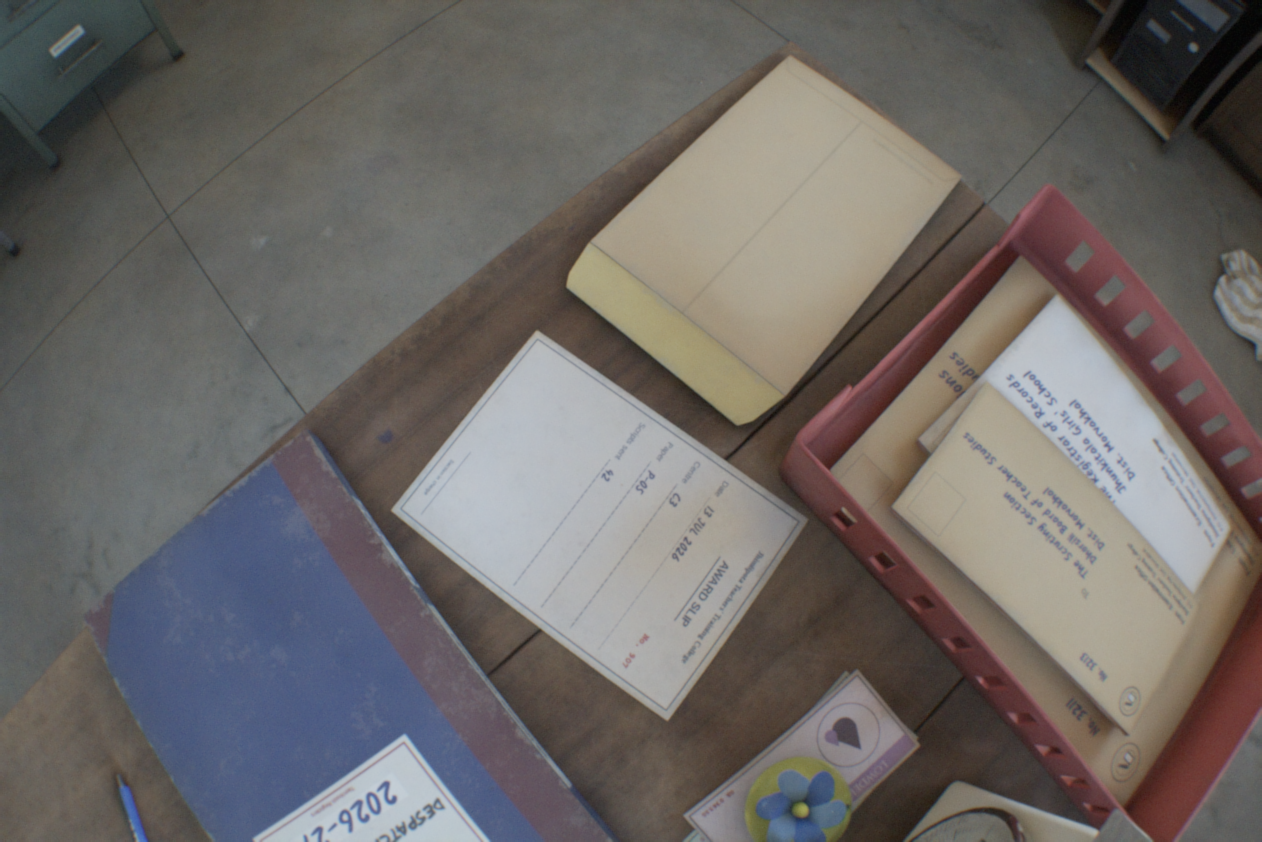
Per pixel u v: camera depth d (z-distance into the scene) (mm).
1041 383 494
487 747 431
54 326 1382
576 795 426
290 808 416
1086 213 1437
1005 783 434
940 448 475
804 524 489
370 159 1474
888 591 470
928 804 434
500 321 533
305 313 1375
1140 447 478
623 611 475
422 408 515
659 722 455
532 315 534
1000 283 525
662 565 483
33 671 1165
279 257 1412
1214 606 446
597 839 414
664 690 460
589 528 490
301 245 1418
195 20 1637
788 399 517
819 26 1576
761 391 509
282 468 481
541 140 1479
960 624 404
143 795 432
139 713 431
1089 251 1409
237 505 474
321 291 1388
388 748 430
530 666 466
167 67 1589
